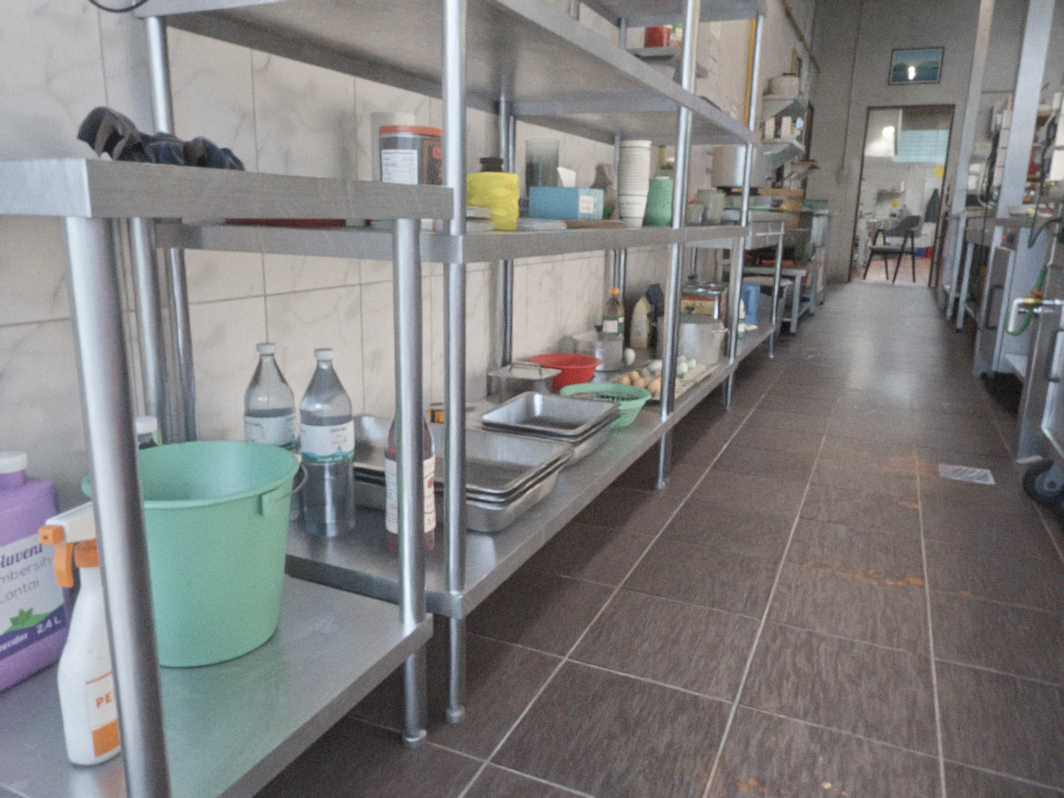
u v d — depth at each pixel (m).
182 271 1.268
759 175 4.015
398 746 1.151
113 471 0.630
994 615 1.576
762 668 1.372
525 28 1.342
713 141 3.025
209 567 0.945
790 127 6.441
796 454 2.625
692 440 2.762
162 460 1.106
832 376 3.949
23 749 0.833
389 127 1.328
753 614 1.558
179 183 0.614
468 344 2.280
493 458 1.649
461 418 1.097
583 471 1.714
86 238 0.587
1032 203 4.530
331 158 1.642
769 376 3.912
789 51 7.339
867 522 2.047
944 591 1.676
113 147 1.015
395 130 1.324
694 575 1.721
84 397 0.616
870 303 7.493
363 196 0.827
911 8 9.114
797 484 2.328
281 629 1.082
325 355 1.291
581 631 1.479
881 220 18.819
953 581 1.722
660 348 3.015
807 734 1.199
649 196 2.231
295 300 1.591
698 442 2.739
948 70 9.086
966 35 8.947
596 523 1.999
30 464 1.125
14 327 1.082
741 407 3.259
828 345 4.923
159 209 0.600
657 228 1.945
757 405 3.308
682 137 2.037
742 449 2.668
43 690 0.935
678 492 2.237
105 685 0.801
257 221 1.300
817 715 1.245
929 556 1.849
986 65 8.927
